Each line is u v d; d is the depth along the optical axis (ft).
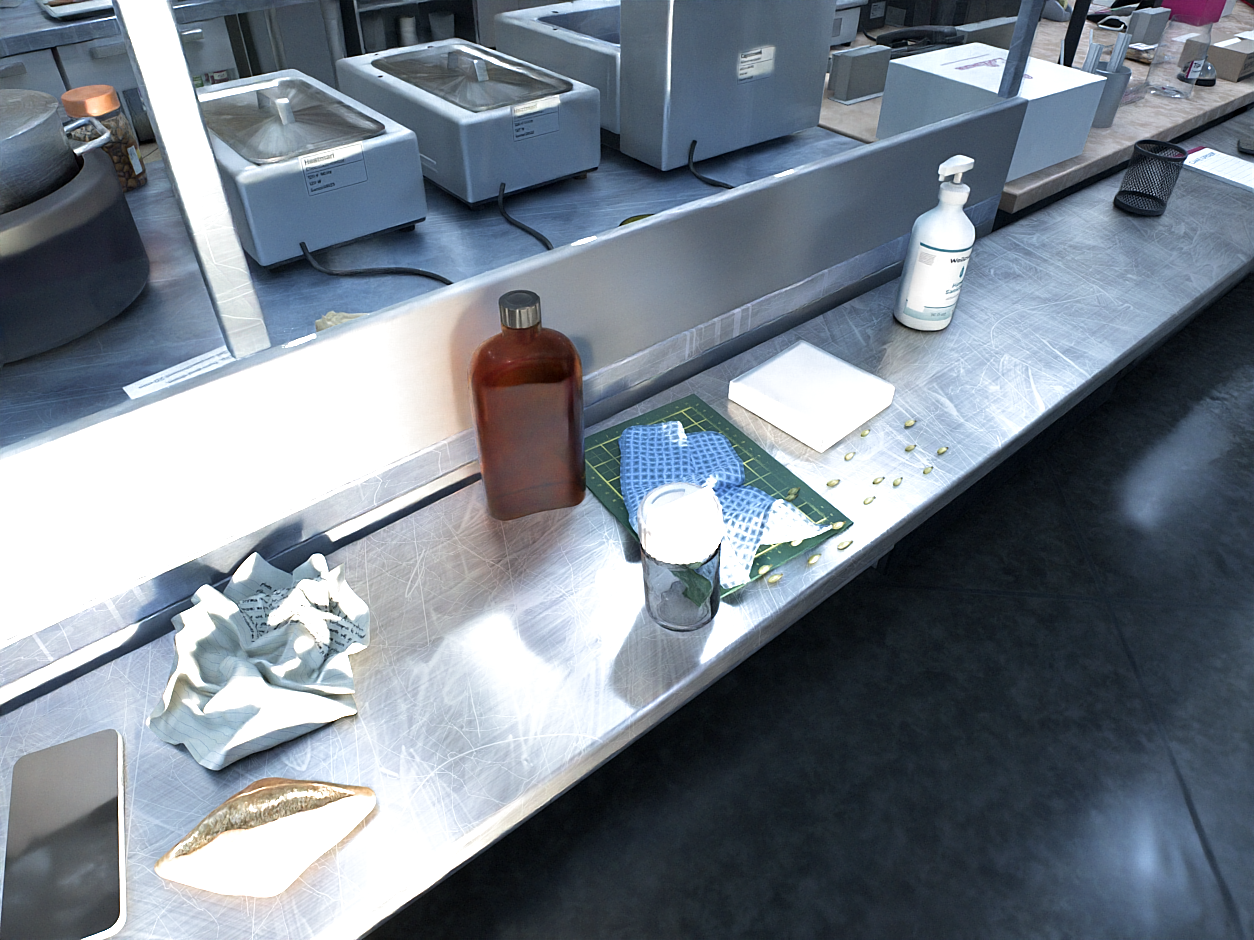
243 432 2.020
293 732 1.868
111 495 1.875
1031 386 3.022
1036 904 4.242
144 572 2.034
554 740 1.904
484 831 1.754
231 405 1.961
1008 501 6.646
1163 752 4.921
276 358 1.983
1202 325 8.873
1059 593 5.902
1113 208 4.318
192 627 1.970
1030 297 3.539
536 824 4.572
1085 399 7.197
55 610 1.924
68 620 1.960
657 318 2.816
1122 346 3.250
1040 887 4.310
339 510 2.348
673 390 2.966
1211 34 6.191
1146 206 4.331
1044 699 5.219
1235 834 4.513
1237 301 9.322
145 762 1.833
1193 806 4.649
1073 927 4.148
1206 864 4.385
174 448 1.920
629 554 2.355
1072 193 4.744
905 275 3.235
